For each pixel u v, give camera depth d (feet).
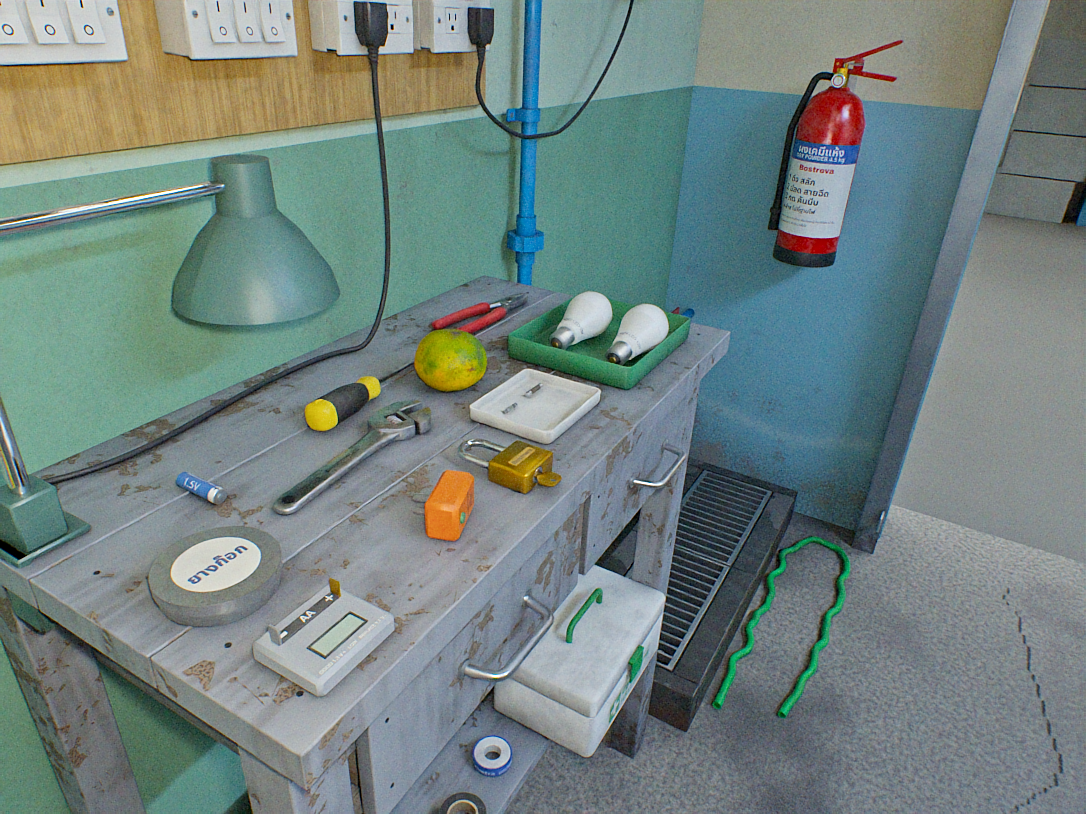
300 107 2.676
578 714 3.407
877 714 5.026
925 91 5.279
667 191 6.195
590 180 4.930
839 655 5.484
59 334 2.215
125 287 2.352
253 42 2.275
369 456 2.356
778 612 5.858
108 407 2.412
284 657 1.550
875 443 6.438
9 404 2.146
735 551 5.992
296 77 2.627
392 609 1.761
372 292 3.366
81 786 2.422
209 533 1.866
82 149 2.075
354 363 2.962
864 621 5.809
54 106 1.984
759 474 7.125
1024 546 6.747
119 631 1.667
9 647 2.211
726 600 5.476
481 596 1.898
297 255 2.190
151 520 2.023
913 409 5.893
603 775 4.538
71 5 1.814
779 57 5.664
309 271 2.211
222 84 2.388
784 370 6.600
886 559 6.499
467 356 2.683
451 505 1.940
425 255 3.626
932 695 5.189
